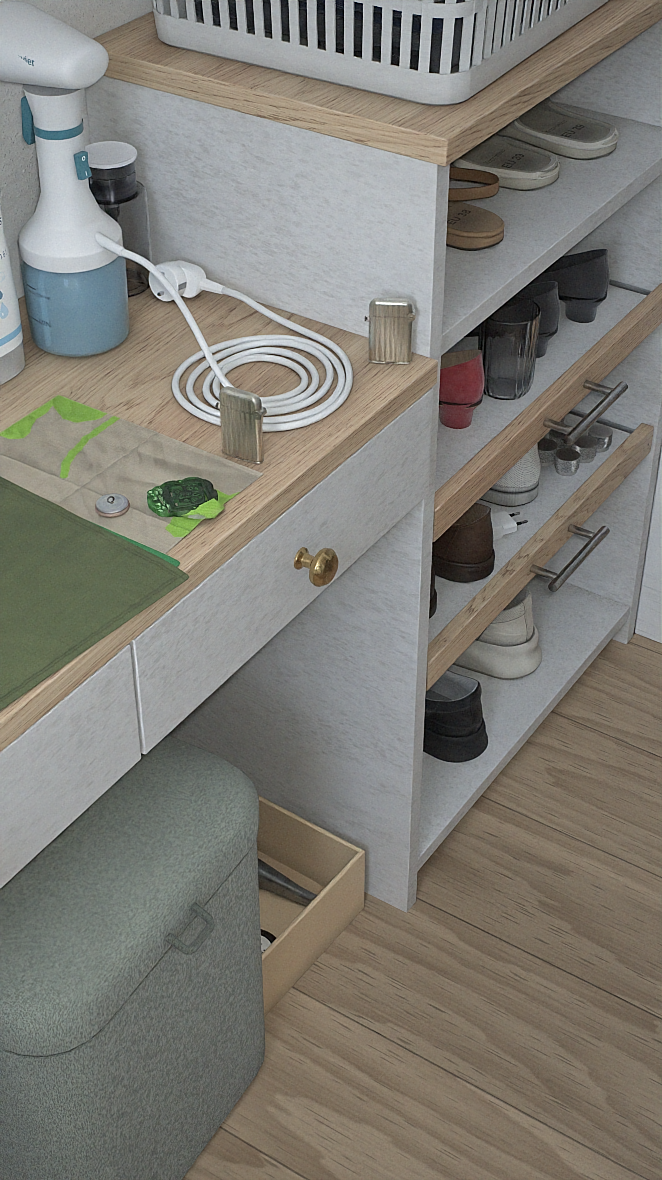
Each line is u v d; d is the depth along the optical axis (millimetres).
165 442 1395
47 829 1226
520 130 1866
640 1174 1706
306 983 1898
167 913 1454
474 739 2065
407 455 1522
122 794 1534
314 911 1868
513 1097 1778
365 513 1490
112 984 1397
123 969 1408
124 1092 1491
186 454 1381
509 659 2189
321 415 1420
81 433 1407
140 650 1249
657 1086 1789
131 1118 1523
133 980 1427
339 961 1923
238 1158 1722
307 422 1413
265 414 1425
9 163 1525
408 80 1419
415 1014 1864
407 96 1429
